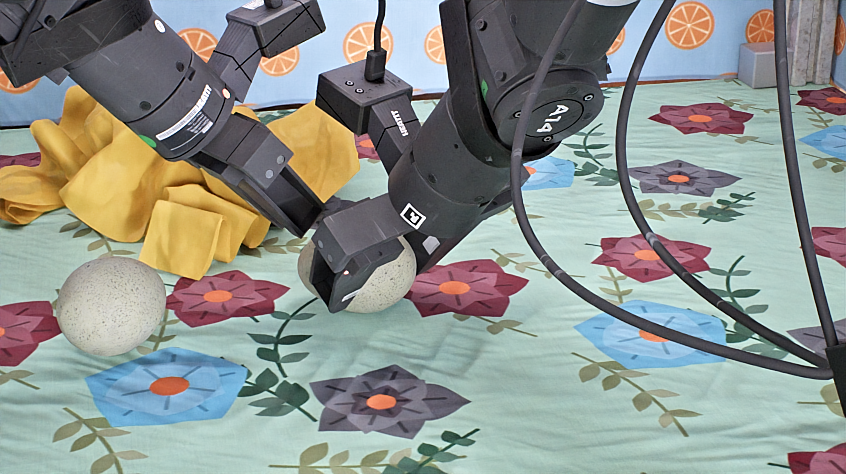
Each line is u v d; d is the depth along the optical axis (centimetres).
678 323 90.4
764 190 111.9
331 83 84.3
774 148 121.0
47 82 126.3
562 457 75.7
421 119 128.5
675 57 138.9
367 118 83.6
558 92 71.1
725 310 57.3
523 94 70.8
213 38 128.5
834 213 107.4
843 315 91.4
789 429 78.3
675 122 127.5
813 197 110.5
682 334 52.9
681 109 130.9
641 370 84.6
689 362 85.5
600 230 104.5
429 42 134.0
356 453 76.2
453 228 81.9
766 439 77.3
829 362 50.3
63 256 100.4
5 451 76.5
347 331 89.5
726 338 88.4
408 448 76.6
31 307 92.8
